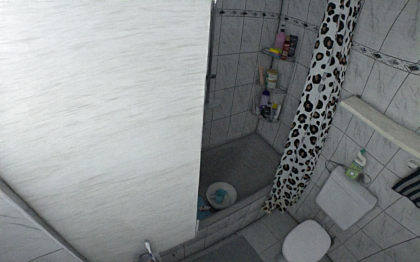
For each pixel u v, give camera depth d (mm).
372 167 1178
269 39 1679
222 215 1510
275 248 1799
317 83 1173
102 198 399
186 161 467
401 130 901
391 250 1133
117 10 229
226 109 1901
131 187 425
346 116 1318
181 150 439
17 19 172
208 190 2039
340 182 1330
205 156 2034
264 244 1842
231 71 1677
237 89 1829
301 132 1378
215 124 1939
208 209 1970
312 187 1769
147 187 451
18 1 165
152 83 319
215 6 1203
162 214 546
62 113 264
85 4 202
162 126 377
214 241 1802
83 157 323
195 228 723
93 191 375
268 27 1597
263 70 1828
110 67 269
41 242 346
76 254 446
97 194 385
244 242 1859
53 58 216
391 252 1136
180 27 288
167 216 566
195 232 742
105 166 359
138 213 490
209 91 1591
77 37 220
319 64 1114
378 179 1144
